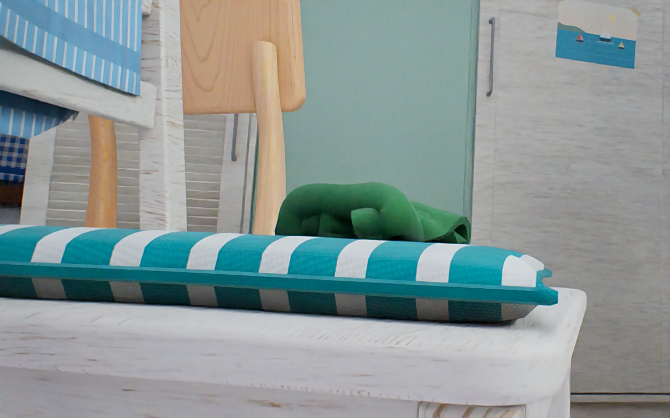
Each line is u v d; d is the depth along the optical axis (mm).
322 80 2063
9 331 256
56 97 577
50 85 571
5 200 2306
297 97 1032
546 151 2138
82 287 309
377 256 290
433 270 281
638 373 2105
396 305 284
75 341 251
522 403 232
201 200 1893
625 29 2237
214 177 1910
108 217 1125
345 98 2070
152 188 696
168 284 306
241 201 1913
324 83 2063
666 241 2173
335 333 239
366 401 245
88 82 613
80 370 252
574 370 2075
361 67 2090
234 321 258
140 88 674
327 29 2083
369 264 287
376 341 233
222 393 255
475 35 2164
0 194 2306
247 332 242
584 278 2114
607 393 2092
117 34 644
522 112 2138
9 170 2314
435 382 226
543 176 2127
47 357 252
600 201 2153
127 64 654
